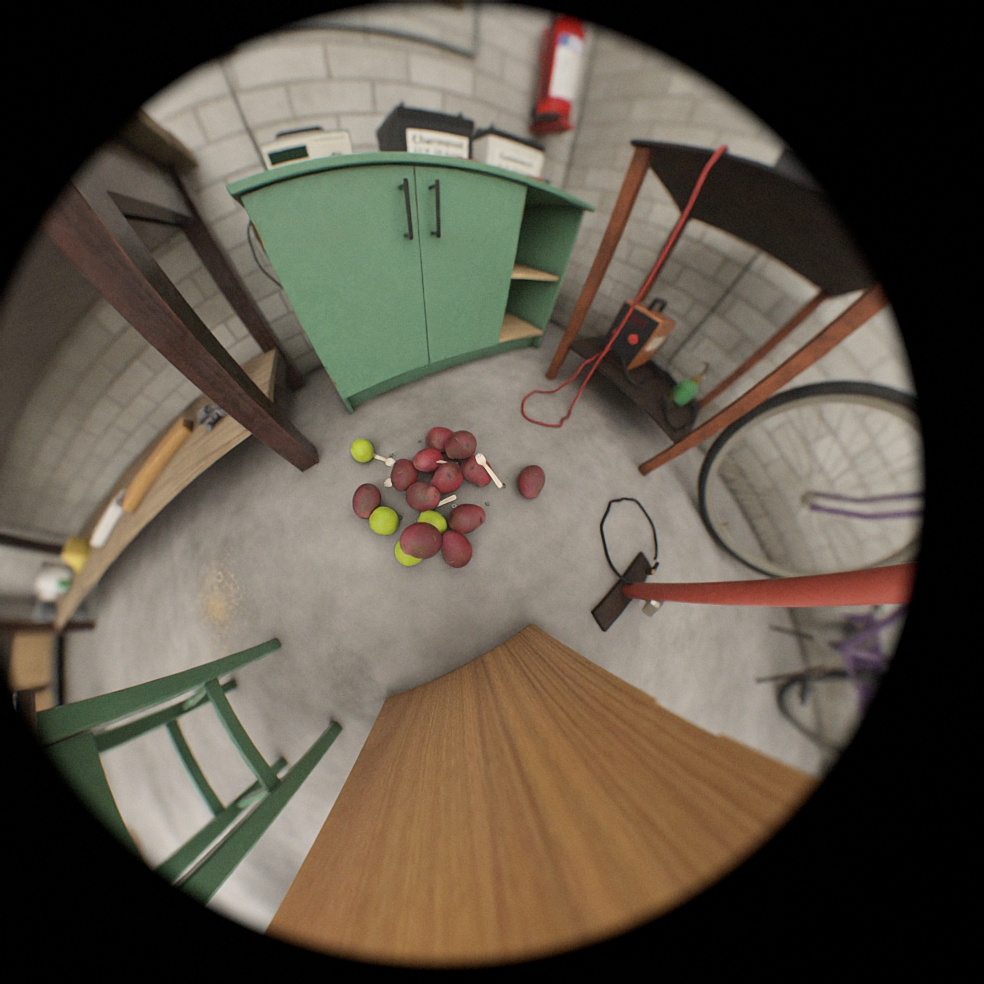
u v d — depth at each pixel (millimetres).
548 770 68
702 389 453
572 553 416
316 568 413
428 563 421
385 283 325
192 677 115
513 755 97
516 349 792
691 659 238
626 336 413
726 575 316
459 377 688
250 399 280
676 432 374
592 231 438
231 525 455
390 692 296
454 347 588
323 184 112
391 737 171
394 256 279
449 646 343
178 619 300
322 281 258
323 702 273
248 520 463
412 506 434
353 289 304
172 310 94
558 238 379
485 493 489
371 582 403
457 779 87
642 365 527
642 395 436
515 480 503
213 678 144
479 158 193
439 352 579
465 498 485
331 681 299
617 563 394
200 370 179
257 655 250
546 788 54
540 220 369
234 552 419
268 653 281
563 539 432
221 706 121
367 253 252
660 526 424
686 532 405
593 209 235
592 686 130
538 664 220
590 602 362
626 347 434
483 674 264
